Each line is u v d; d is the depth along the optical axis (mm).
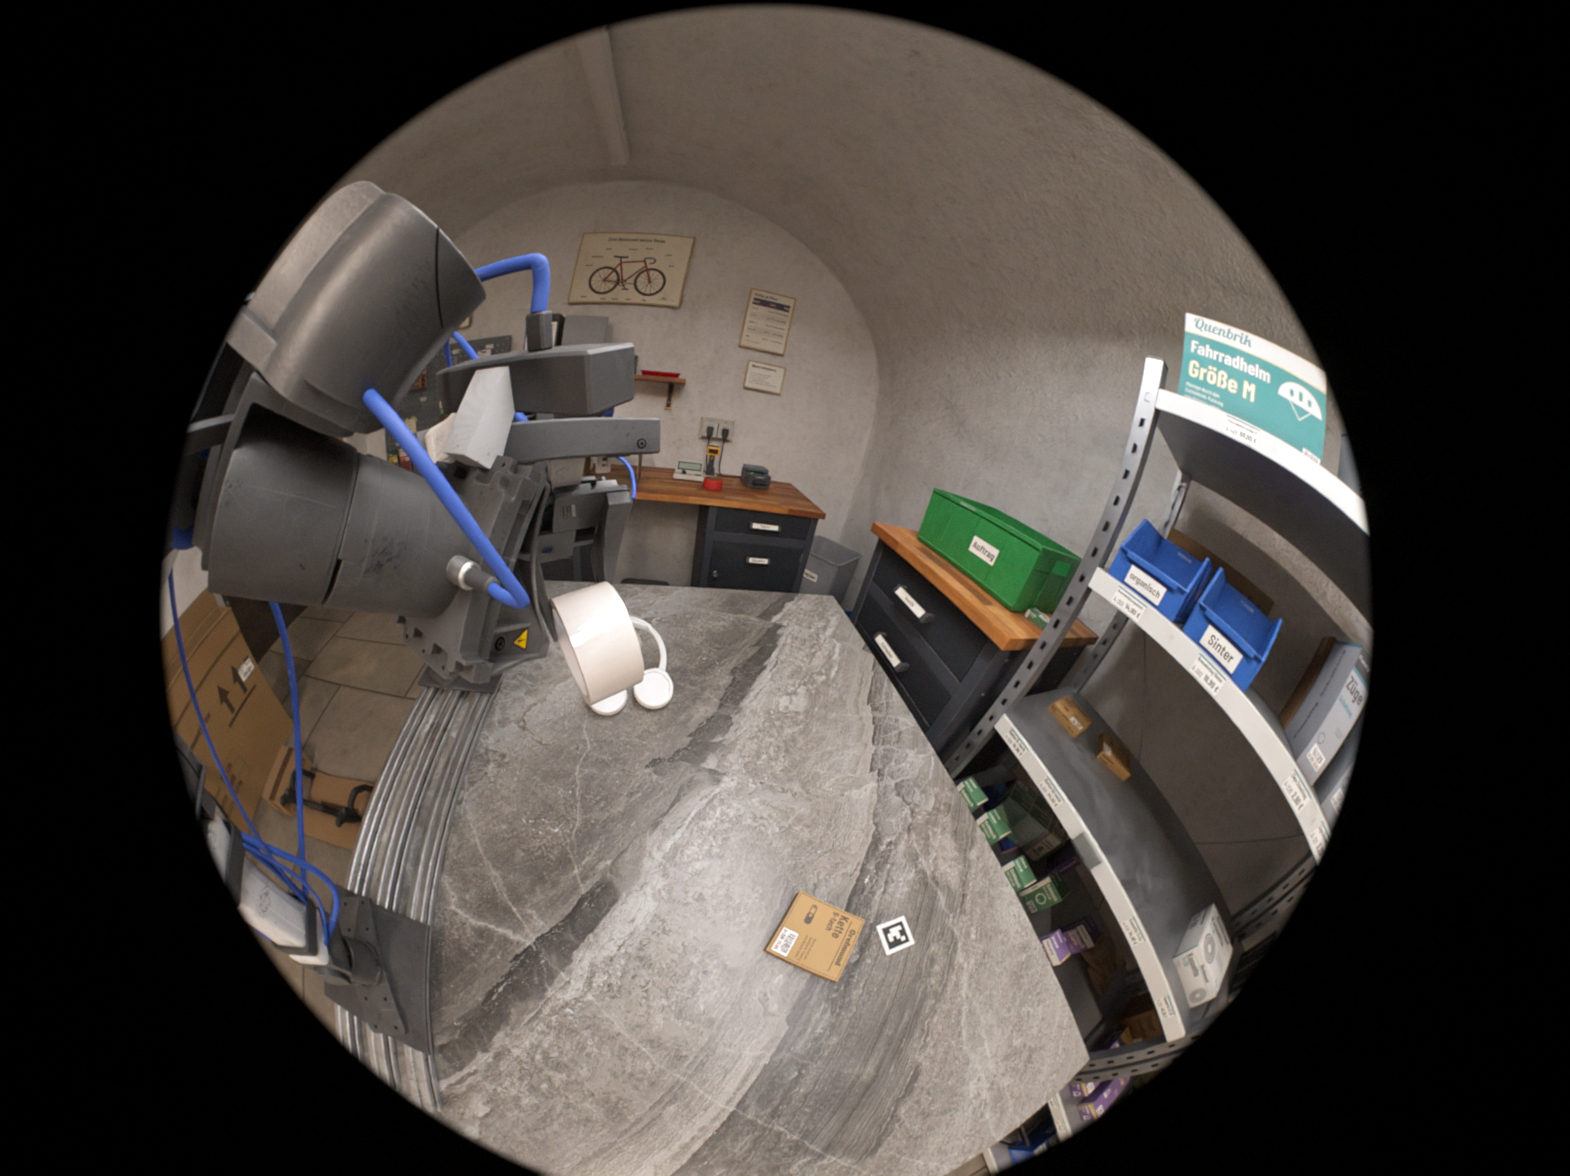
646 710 630
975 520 764
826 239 1145
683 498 1440
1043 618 642
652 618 879
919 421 1576
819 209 928
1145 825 342
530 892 299
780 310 1502
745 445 1971
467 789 382
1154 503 544
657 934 309
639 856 398
